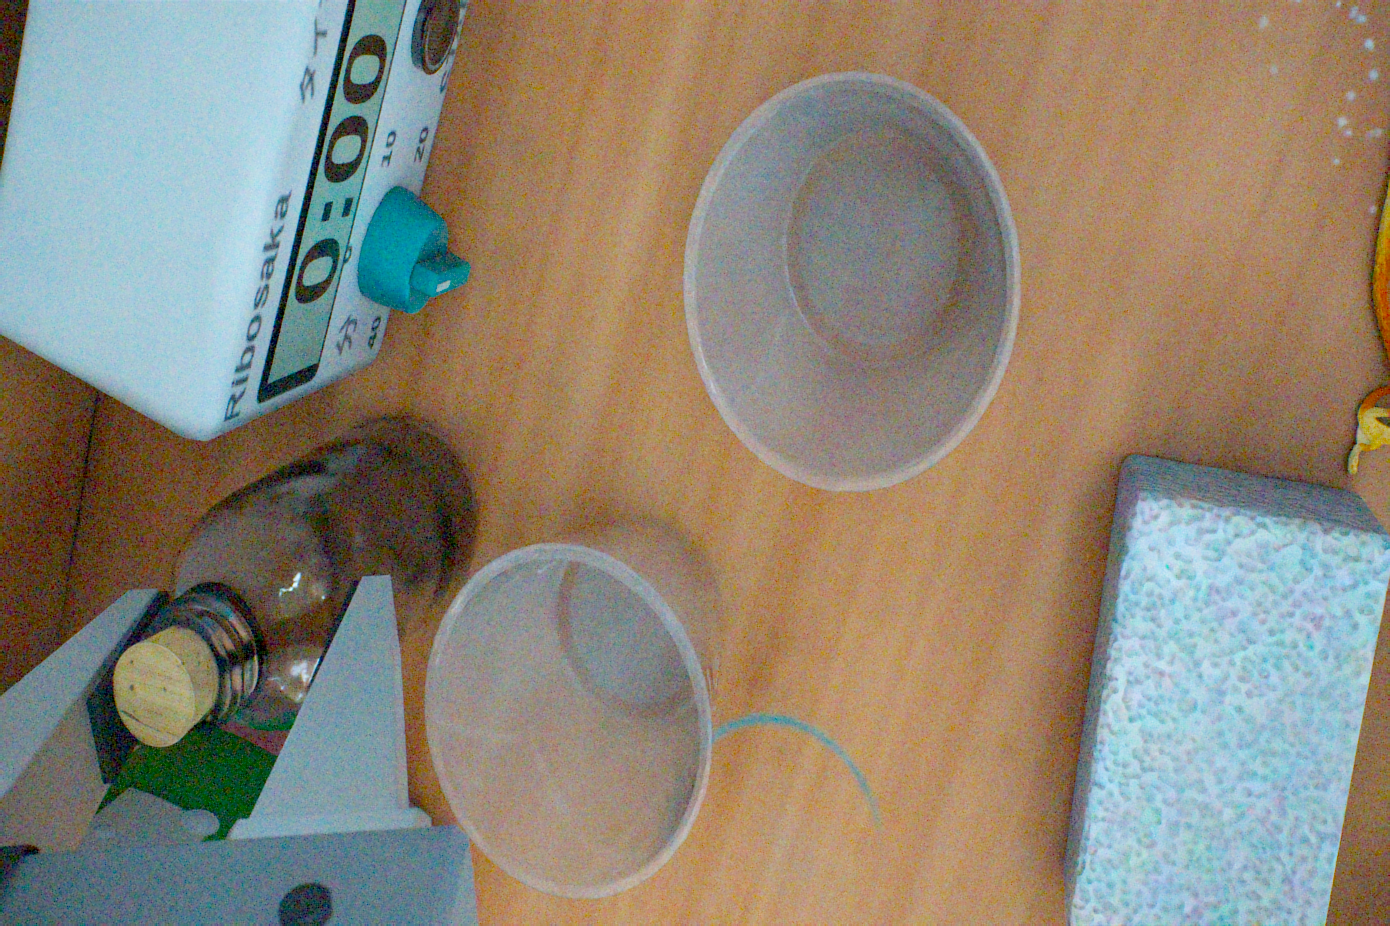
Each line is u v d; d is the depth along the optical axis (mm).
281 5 242
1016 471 302
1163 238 286
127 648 253
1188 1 277
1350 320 281
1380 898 301
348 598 262
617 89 306
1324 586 263
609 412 321
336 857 176
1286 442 288
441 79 306
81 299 261
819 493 313
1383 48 272
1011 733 313
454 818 351
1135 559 270
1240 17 276
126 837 298
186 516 352
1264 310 285
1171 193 284
